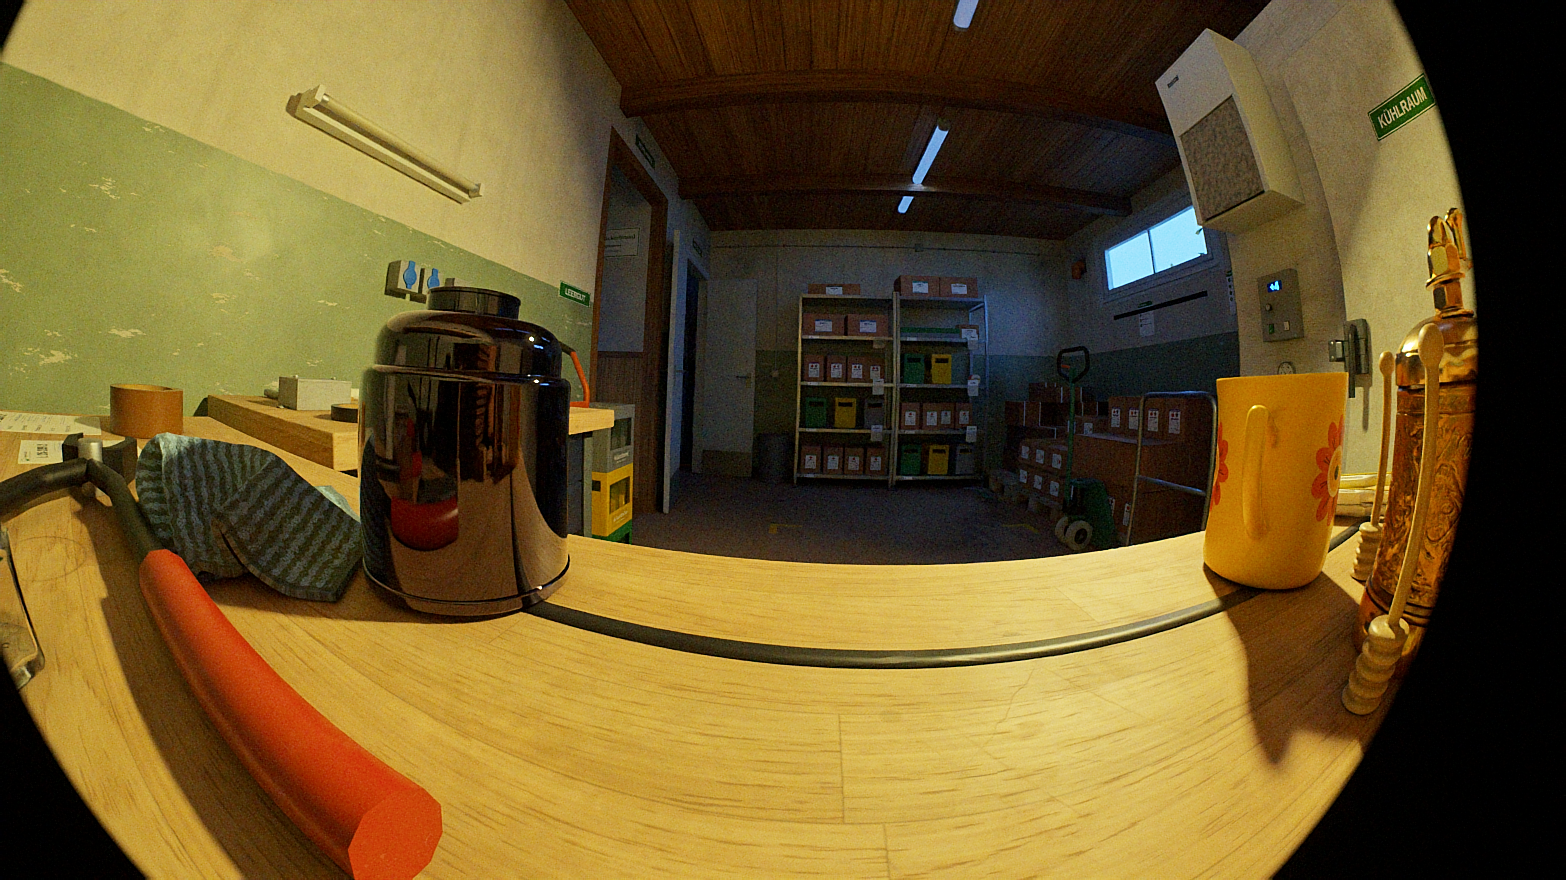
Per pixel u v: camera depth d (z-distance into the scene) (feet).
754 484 13.817
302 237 2.335
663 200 10.605
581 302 6.807
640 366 10.530
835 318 13.732
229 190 1.676
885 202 12.604
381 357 0.483
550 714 0.310
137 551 0.201
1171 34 3.442
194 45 1.064
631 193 10.973
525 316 5.356
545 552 0.544
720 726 0.317
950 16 5.082
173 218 1.299
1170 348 7.775
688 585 0.633
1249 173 2.002
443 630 0.413
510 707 0.308
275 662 0.242
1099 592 0.457
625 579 0.640
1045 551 6.600
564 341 6.343
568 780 0.232
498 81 4.326
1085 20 4.155
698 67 7.163
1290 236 1.886
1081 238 12.069
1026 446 10.218
